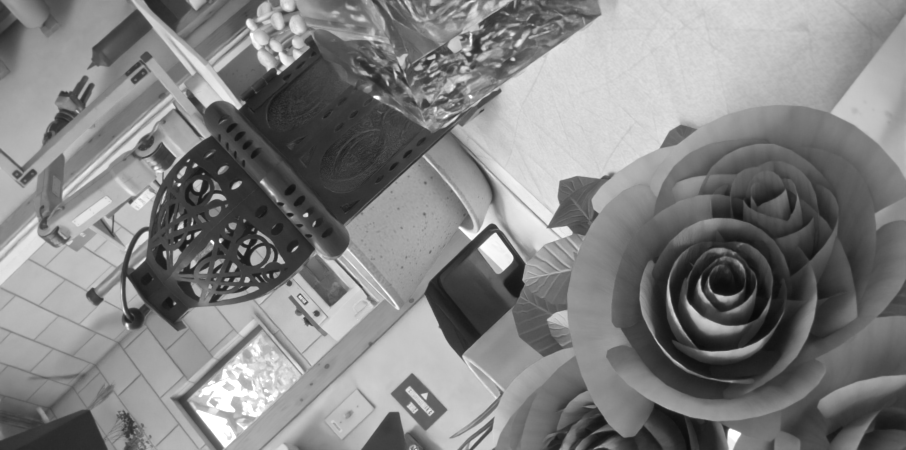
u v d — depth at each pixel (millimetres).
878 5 203
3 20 2506
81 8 2583
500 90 496
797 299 164
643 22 311
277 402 2007
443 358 2013
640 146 398
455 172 651
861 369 175
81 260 3826
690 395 171
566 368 199
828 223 176
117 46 2286
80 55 2508
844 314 161
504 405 225
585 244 177
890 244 167
